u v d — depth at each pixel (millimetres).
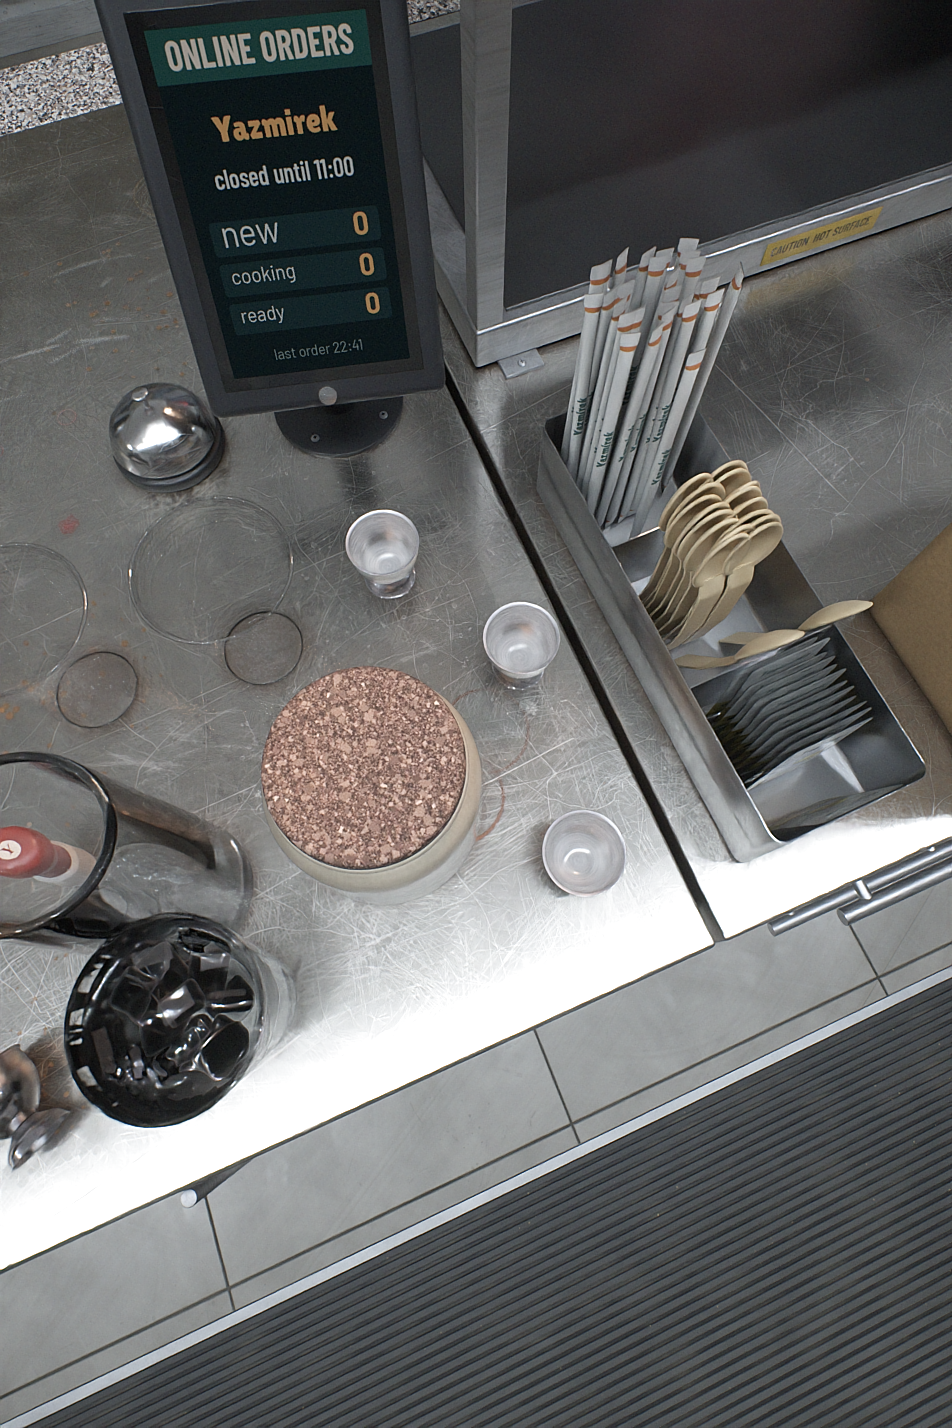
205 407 616
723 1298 1203
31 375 662
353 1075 487
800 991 1345
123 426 593
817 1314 1196
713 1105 1287
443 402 653
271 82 427
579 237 652
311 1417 1154
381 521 571
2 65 2106
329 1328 1190
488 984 504
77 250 707
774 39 732
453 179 673
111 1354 1177
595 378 481
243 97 429
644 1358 1176
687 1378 1168
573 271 639
